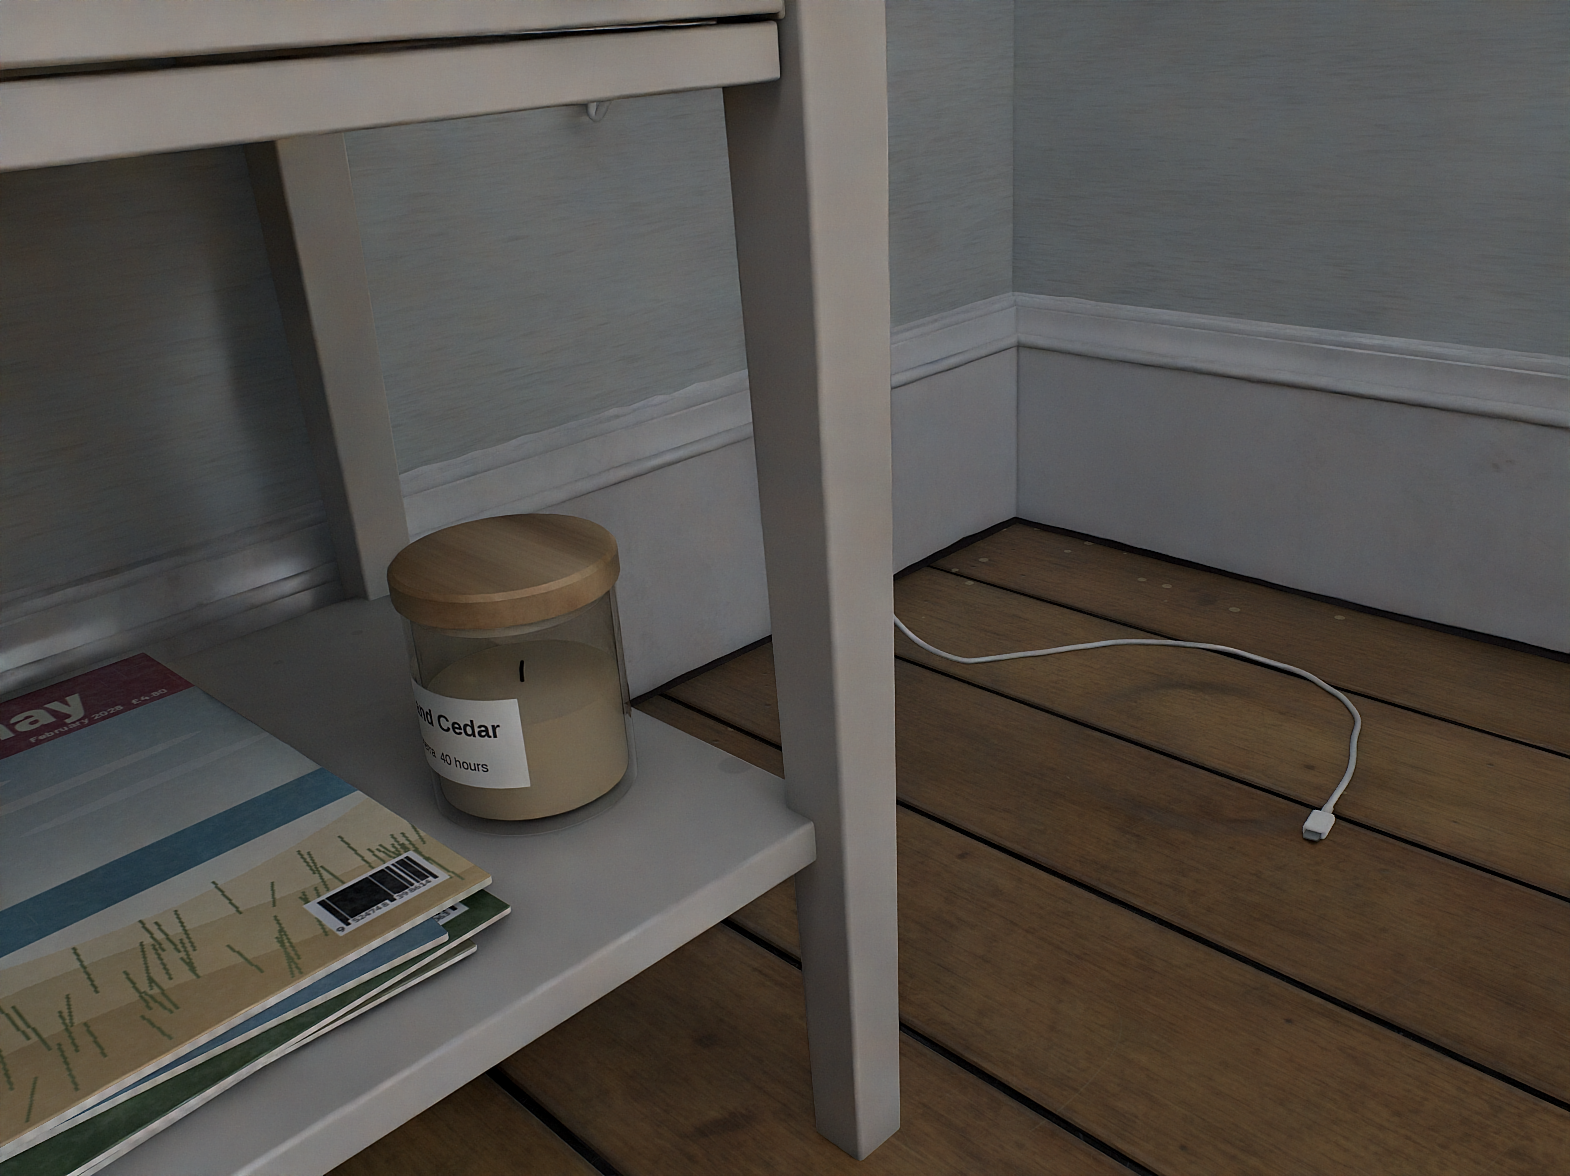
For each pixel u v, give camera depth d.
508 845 0.501
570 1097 0.603
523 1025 0.425
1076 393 1.125
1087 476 1.144
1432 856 0.727
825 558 0.450
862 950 0.521
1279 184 0.971
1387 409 0.945
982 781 0.822
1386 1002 0.627
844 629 0.464
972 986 0.654
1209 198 1.011
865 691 0.481
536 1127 0.588
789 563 0.464
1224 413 1.035
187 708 0.580
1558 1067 0.584
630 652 0.925
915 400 1.074
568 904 0.466
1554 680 0.893
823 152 0.400
